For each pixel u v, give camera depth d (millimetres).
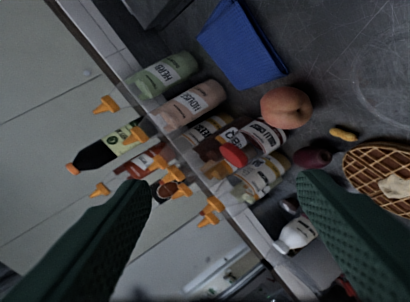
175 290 1956
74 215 1583
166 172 1754
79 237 89
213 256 2030
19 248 1502
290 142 574
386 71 307
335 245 97
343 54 333
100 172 1593
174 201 1816
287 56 405
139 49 665
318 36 341
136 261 1793
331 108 413
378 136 383
